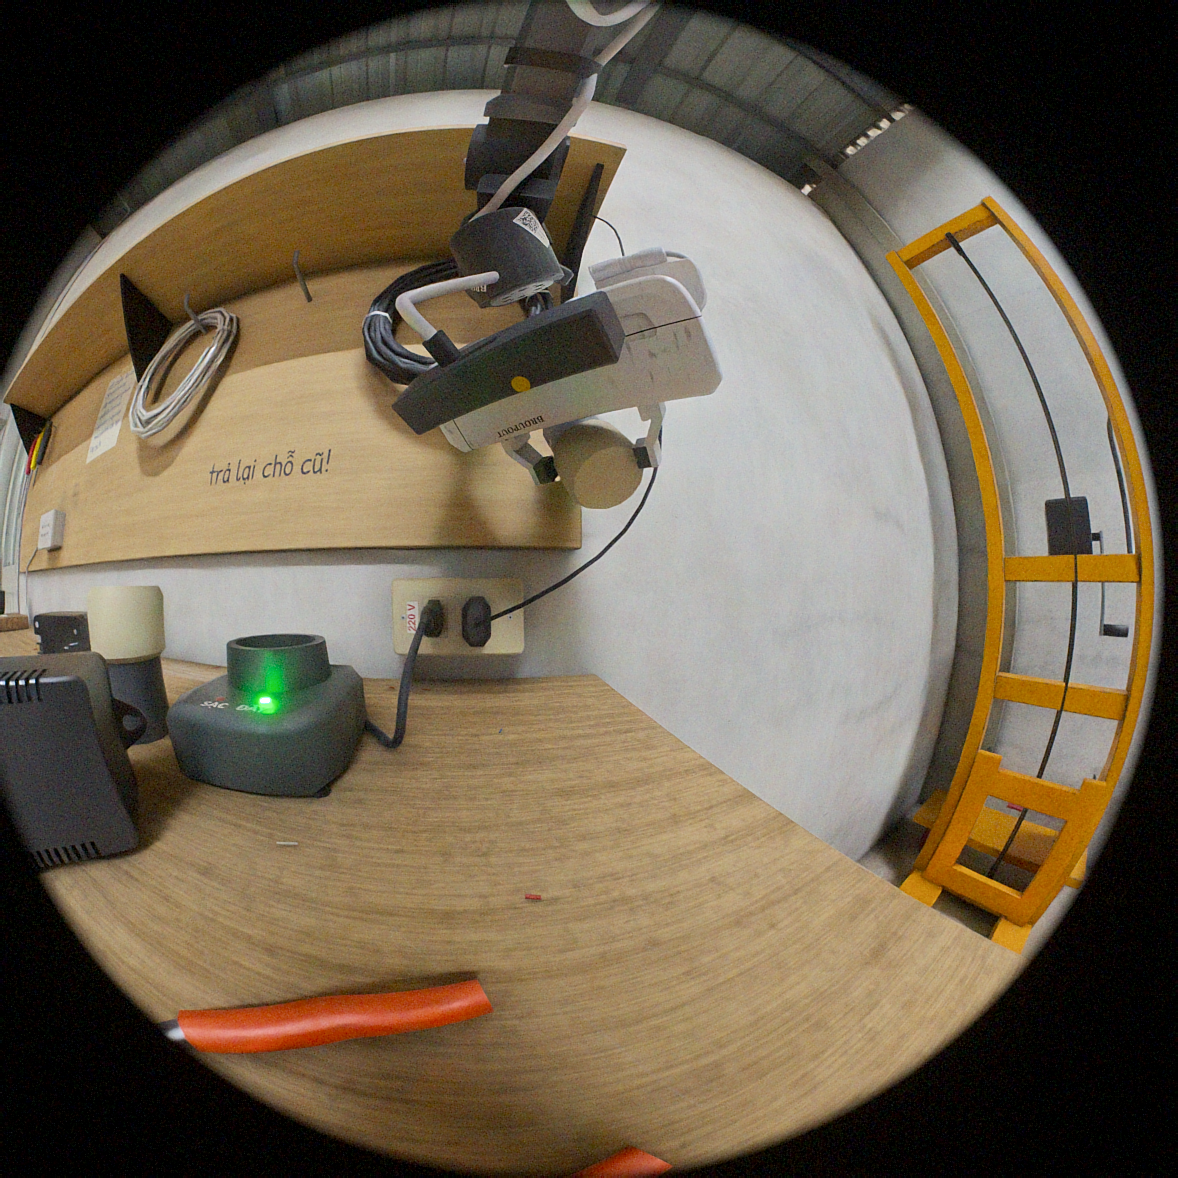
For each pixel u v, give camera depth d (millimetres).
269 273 212
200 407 226
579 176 179
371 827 97
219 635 262
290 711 110
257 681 122
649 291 126
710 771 147
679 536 382
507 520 321
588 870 87
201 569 254
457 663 329
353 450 285
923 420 621
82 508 148
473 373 132
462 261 130
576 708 250
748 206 465
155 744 85
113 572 197
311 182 104
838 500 460
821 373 465
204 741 80
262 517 262
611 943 56
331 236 201
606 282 138
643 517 372
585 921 65
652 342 147
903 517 534
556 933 60
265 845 67
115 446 171
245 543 258
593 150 141
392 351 253
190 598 249
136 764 61
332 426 278
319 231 184
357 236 217
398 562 315
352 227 199
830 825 498
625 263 125
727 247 425
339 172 109
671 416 381
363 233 216
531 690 295
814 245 534
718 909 63
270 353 249
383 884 70
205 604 256
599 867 89
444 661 326
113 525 184
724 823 105
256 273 199
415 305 290
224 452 244
